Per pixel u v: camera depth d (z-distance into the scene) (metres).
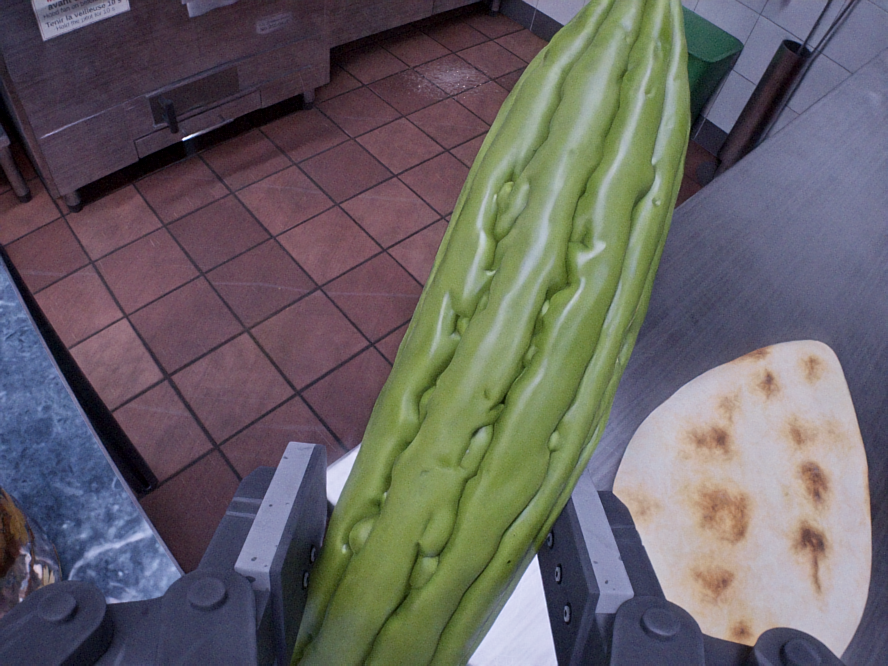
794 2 1.548
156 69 1.342
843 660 0.260
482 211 0.086
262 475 0.108
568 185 0.080
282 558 0.083
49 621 0.064
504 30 2.305
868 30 1.435
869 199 0.485
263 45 1.514
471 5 2.395
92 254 1.422
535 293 0.081
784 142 0.511
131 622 0.073
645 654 0.071
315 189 1.648
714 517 0.286
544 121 0.085
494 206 0.086
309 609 0.103
